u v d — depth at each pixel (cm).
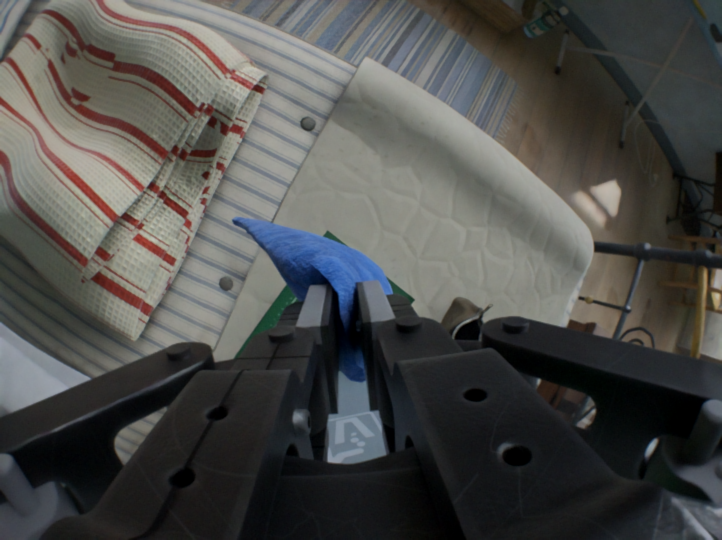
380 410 6.2
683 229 169.6
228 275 46.7
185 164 39.1
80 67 29.4
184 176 39.6
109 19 26.5
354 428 33.8
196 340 45.8
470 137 50.0
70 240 28.6
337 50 97.6
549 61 119.6
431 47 105.0
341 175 47.6
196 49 30.6
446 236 53.0
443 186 51.6
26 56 23.4
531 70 117.5
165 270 40.8
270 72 43.1
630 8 80.7
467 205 53.1
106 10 26.1
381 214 49.8
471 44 109.2
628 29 93.6
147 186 36.8
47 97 30.3
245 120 41.4
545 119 121.9
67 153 28.6
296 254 10.7
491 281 56.3
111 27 27.0
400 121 46.5
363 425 34.2
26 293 36.6
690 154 132.0
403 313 8.1
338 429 33.8
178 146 35.4
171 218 40.0
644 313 160.7
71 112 32.2
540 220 55.2
